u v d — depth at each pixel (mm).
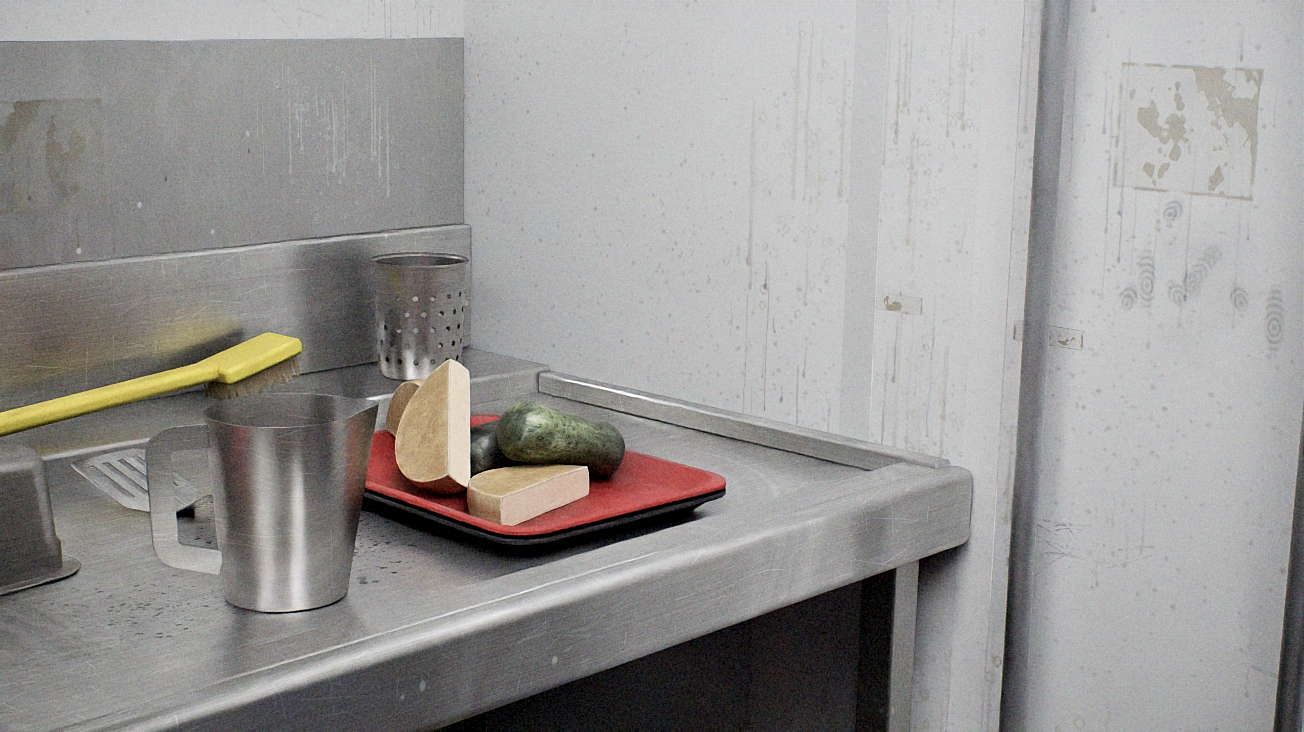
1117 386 1640
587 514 1608
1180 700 1637
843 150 1817
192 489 1669
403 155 2138
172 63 1901
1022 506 1648
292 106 2016
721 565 1493
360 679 1234
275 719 1187
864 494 1647
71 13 1818
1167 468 1616
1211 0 1532
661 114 1979
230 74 1953
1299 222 1504
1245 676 1590
